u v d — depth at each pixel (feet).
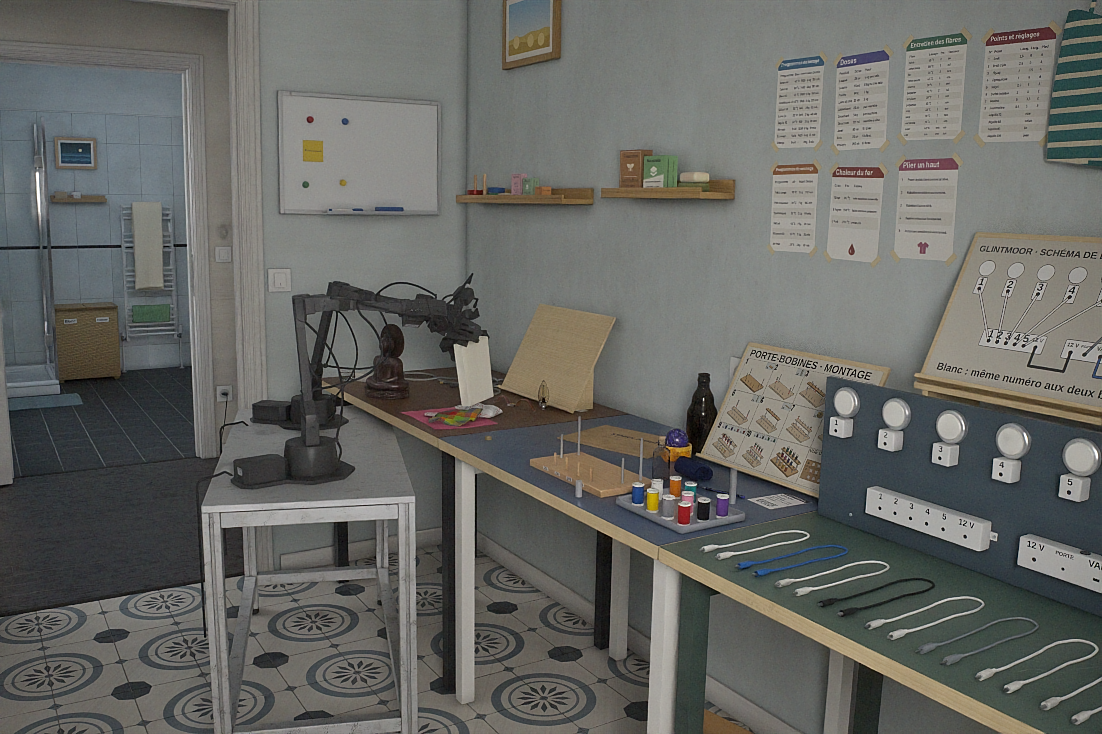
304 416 7.916
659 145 8.972
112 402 21.398
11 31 14.337
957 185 6.330
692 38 8.467
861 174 7.004
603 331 9.622
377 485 7.604
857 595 5.080
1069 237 5.574
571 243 10.361
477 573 11.891
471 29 11.946
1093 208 5.557
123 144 24.598
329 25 11.118
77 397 21.788
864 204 7.002
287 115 10.988
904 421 5.755
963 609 4.921
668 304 9.029
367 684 9.070
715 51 8.229
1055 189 5.749
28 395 21.881
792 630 7.932
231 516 7.050
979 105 6.143
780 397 7.450
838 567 5.502
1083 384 5.146
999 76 6.004
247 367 11.173
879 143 6.845
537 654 9.754
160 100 24.923
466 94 12.175
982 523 5.289
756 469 7.333
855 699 7.391
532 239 11.046
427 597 11.127
